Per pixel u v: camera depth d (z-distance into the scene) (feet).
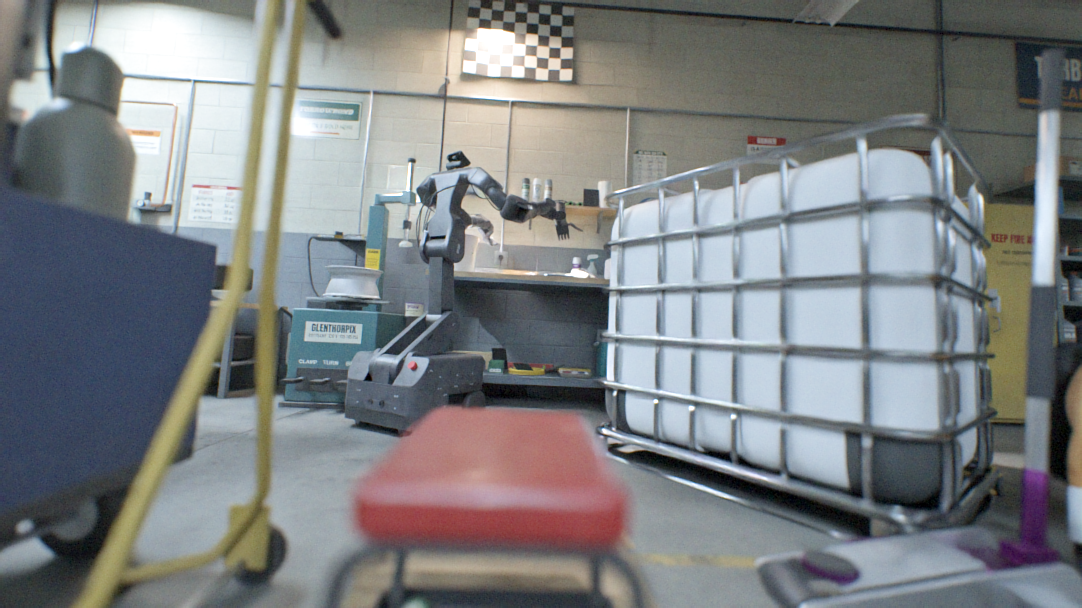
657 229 6.080
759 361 4.843
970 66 12.926
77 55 2.996
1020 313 10.690
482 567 2.868
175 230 11.629
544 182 12.128
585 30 12.558
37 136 2.810
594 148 12.267
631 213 6.540
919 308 3.968
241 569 2.816
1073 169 11.273
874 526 3.839
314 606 2.781
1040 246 3.231
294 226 11.759
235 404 8.774
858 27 12.625
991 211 10.888
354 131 12.038
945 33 12.705
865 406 3.997
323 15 3.006
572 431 2.036
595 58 12.497
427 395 6.907
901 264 4.016
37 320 2.311
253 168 2.347
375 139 12.049
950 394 4.261
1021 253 10.824
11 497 2.234
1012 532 4.433
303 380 8.841
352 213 11.849
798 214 4.563
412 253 11.819
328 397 8.847
